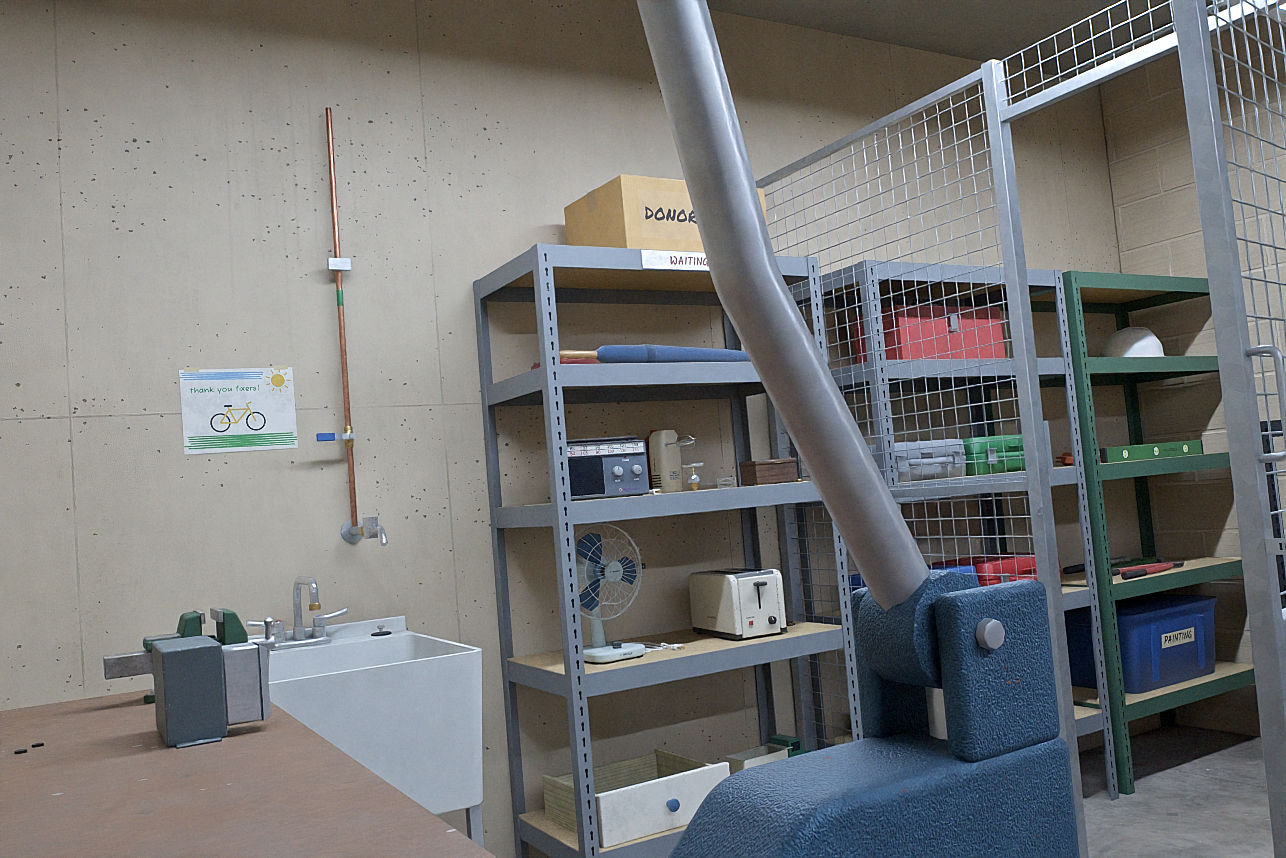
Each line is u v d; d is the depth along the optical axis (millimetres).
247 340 2748
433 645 2616
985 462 3517
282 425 2769
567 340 3215
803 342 265
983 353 3599
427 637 2659
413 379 2961
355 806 1012
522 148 3204
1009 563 3529
